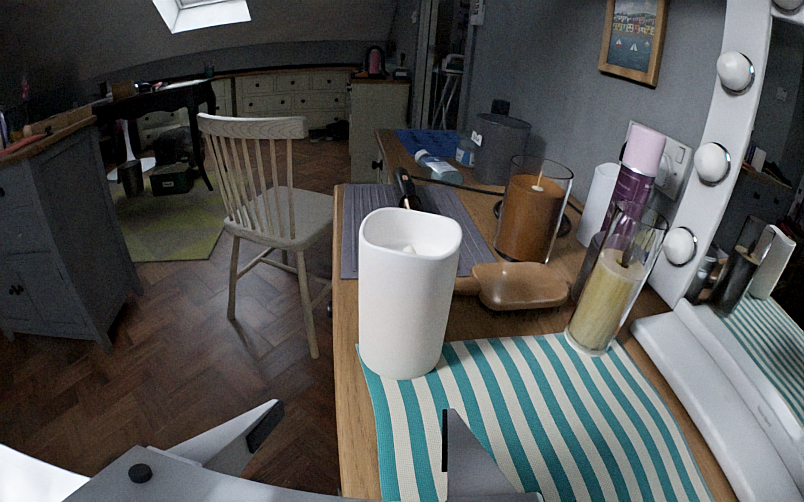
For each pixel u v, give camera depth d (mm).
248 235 1083
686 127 380
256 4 2444
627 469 213
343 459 229
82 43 2063
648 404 264
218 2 2590
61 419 765
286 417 1014
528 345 332
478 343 332
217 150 950
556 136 740
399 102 2288
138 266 1567
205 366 1130
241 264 1667
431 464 227
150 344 1162
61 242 805
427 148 994
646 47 411
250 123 824
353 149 2431
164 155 2304
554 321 367
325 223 1153
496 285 369
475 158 794
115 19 1983
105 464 705
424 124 2328
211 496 52
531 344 333
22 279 804
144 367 1064
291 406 1052
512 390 287
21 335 990
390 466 223
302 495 57
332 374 1182
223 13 2603
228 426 112
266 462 871
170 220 1982
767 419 190
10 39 1370
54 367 929
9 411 672
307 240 1071
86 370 974
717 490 175
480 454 97
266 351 1233
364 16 2855
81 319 954
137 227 1888
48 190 727
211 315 1350
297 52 3211
